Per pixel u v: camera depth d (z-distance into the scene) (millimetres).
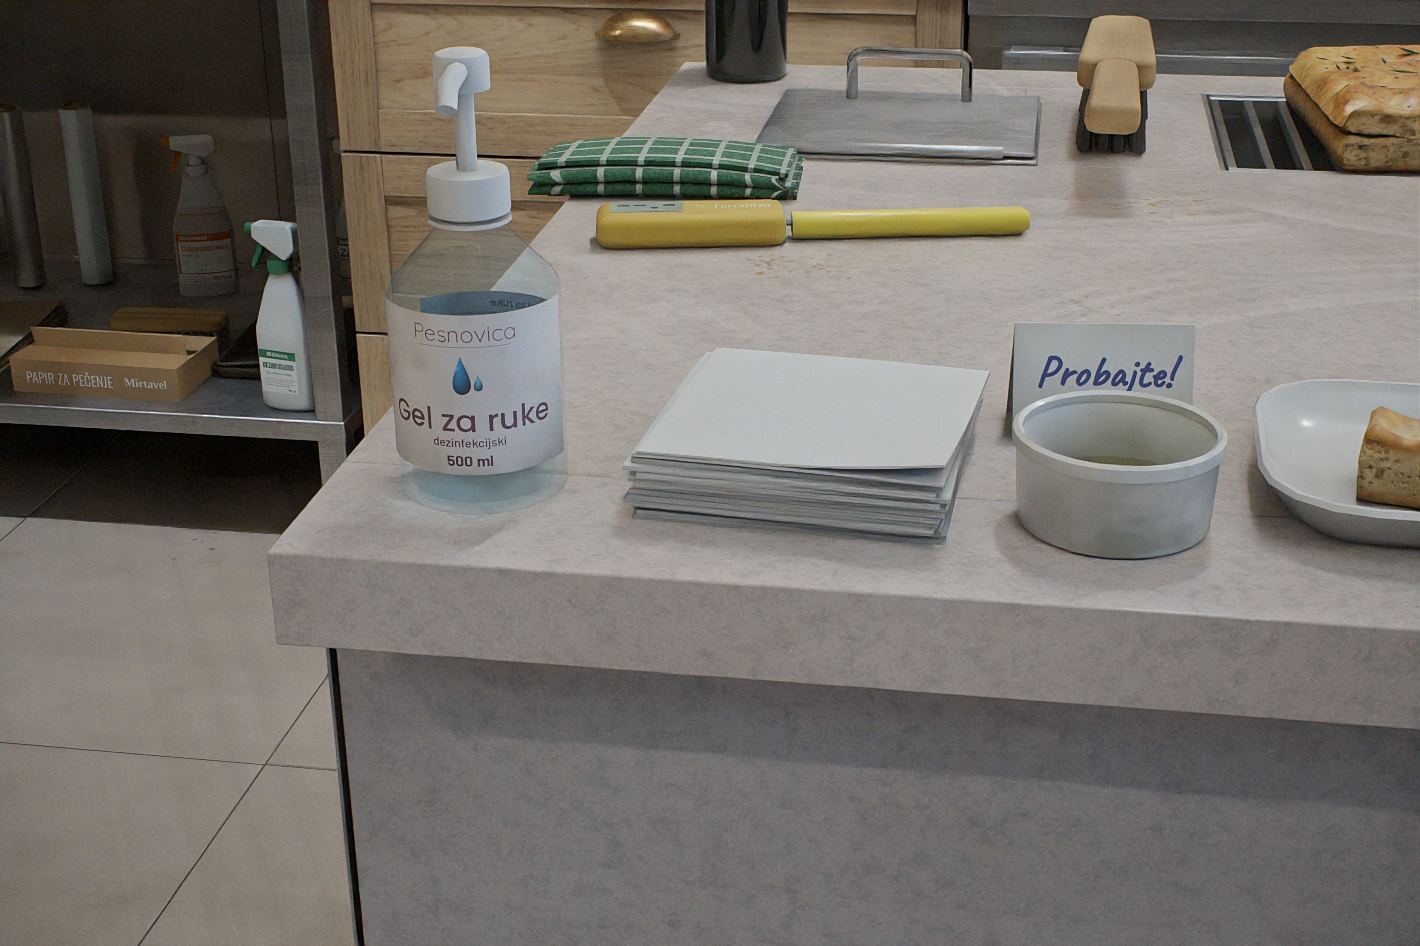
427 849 856
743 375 835
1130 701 716
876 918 832
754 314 998
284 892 2080
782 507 757
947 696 785
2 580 2757
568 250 1101
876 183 1223
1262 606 703
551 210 2586
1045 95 1437
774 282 1045
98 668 2526
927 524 746
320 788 2263
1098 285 1036
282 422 2759
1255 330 970
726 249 1100
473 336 748
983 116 1348
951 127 1321
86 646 2580
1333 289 1026
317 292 2674
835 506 752
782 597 723
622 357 943
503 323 749
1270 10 2328
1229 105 1429
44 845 2163
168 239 3426
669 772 820
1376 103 1239
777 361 850
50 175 3415
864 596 717
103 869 2122
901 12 2406
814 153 1279
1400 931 793
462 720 827
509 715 822
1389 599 707
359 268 2657
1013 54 2393
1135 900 807
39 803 2240
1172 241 1106
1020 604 708
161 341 2849
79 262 3305
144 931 2022
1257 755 772
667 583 729
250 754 2333
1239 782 778
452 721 828
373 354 2704
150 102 3332
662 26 2446
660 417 797
